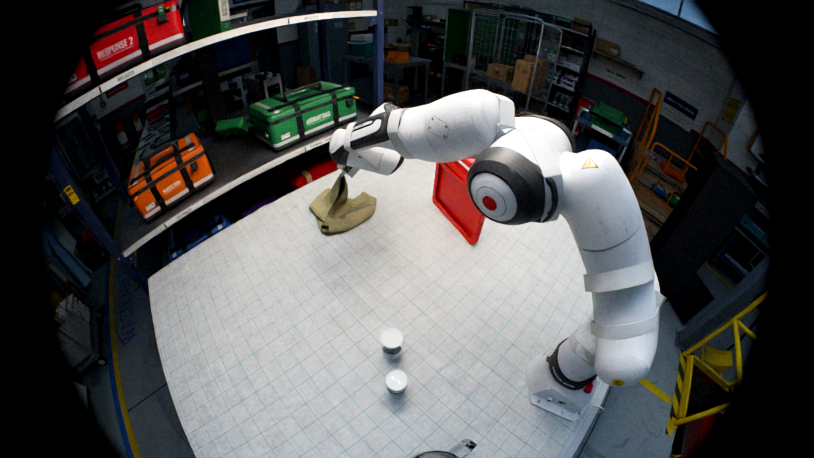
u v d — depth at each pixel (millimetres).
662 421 861
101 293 1321
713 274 1699
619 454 807
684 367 1084
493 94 345
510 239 916
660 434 803
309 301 717
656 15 1637
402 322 688
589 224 272
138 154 1315
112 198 2354
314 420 484
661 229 1834
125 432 674
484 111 330
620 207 243
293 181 1379
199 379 496
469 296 750
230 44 1040
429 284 778
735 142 1333
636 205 247
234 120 1114
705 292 1130
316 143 1170
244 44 1104
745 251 1555
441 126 375
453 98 361
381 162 614
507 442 451
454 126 358
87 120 539
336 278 779
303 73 4191
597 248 276
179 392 452
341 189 947
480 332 668
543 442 437
